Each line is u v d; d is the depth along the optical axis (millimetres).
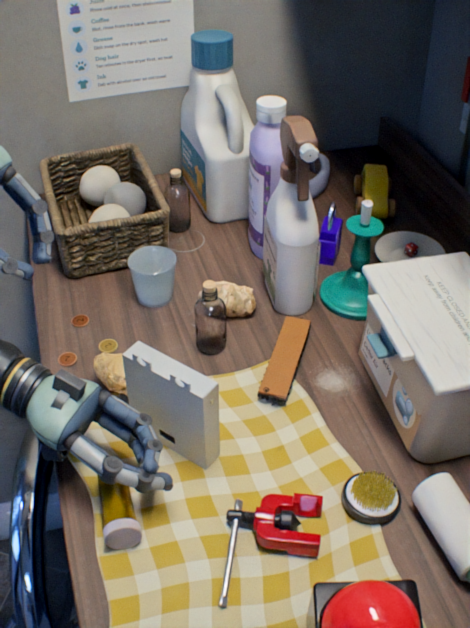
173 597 639
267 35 1134
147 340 912
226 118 1019
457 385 655
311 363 879
